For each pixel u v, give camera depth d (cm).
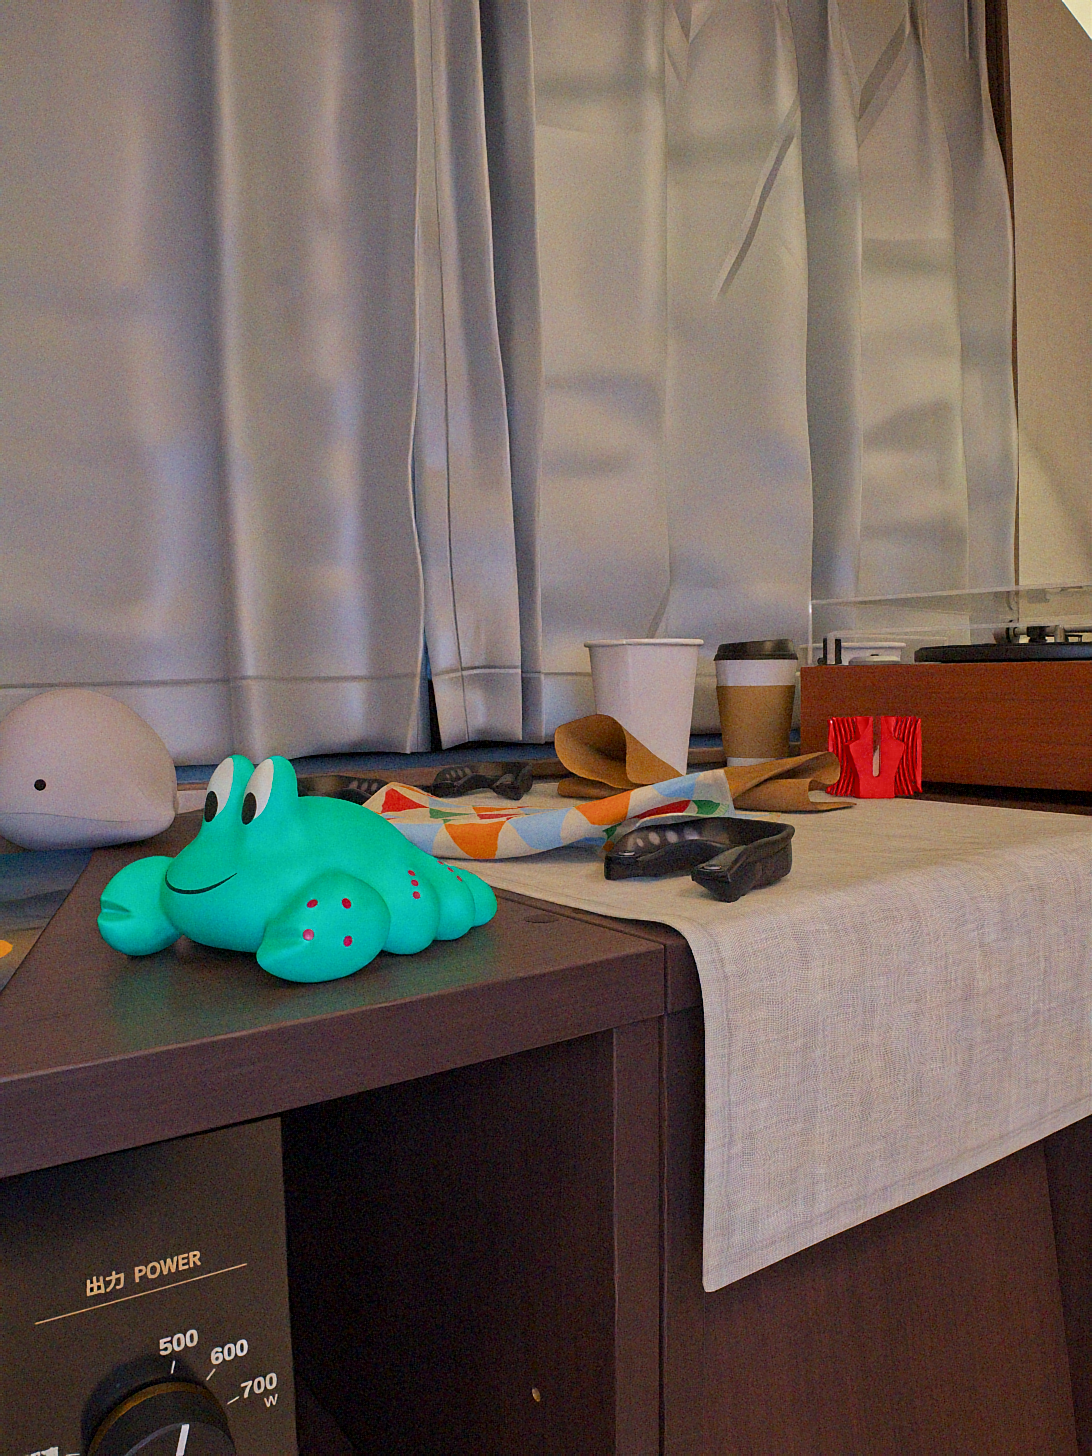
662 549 92.1
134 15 69.8
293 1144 53.0
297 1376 53.8
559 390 89.8
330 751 80.4
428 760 88.2
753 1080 33.2
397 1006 26.8
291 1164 53.4
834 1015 35.4
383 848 31.5
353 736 81.4
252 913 28.7
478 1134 38.0
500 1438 37.9
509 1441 37.4
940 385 113.5
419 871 31.6
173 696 71.6
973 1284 48.1
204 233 69.9
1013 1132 42.3
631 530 91.5
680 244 99.3
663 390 92.1
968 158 121.2
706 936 32.8
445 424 80.6
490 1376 38.2
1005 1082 41.7
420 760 88.4
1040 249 130.5
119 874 30.7
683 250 99.3
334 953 27.8
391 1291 44.6
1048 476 132.7
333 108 78.8
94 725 50.8
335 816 31.7
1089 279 137.8
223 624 71.5
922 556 113.6
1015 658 67.3
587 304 90.2
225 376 68.4
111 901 30.0
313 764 85.7
